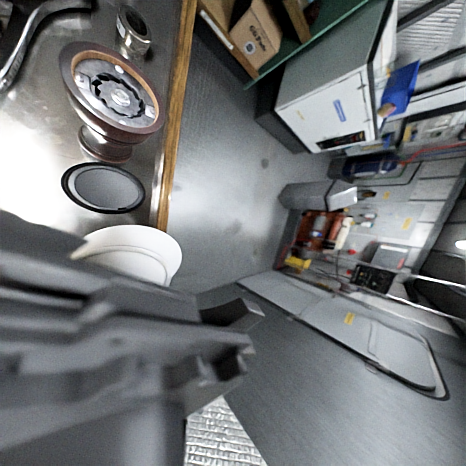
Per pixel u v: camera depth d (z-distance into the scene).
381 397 0.823
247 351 0.055
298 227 2.465
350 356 1.065
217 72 1.104
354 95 1.029
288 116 1.309
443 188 2.545
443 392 0.890
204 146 1.203
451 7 0.889
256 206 1.870
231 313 0.077
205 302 1.499
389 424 0.710
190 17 0.204
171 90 0.218
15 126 0.156
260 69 1.152
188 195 1.234
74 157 0.189
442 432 0.704
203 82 1.061
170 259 0.141
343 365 0.988
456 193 2.456
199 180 1.260
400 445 0.643
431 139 2.004
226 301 1.560
